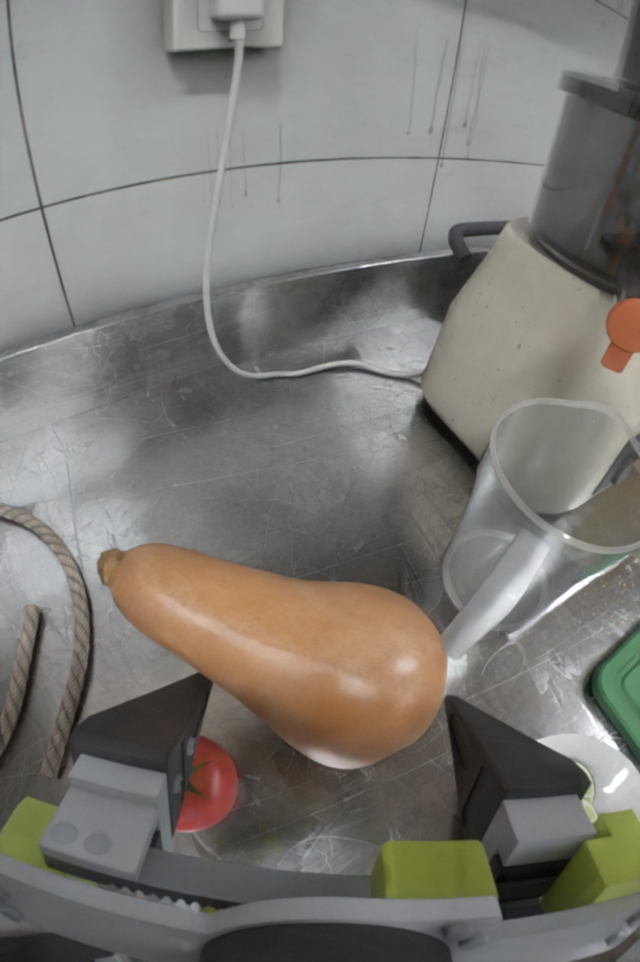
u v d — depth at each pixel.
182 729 0.115
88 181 0.309
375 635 0.135
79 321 0.398
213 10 0.215
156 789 0.093
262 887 0.079
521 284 0.311
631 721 0.269
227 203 0.382
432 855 0.078
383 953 0.057
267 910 0.066
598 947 0.070
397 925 0.063
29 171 0.278
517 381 0.340
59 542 0.338
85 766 0.095
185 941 0.067
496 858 0.093
